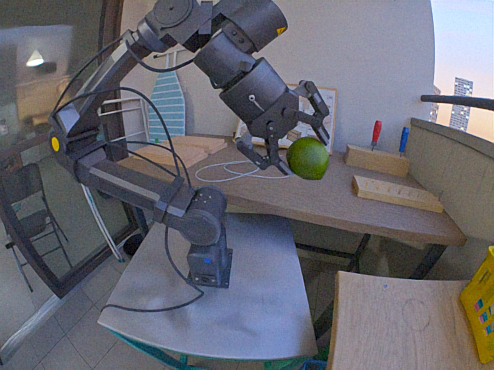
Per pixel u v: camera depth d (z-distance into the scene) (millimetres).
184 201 252
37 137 492
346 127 789
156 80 963
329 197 427
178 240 379
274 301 259
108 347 494
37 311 429
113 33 719
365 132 762
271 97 185
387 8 447
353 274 222
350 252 1059
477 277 101
